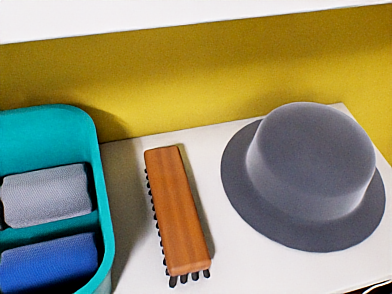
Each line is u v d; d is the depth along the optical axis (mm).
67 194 407
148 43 426
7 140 431
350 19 485
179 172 456
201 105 524
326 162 417
